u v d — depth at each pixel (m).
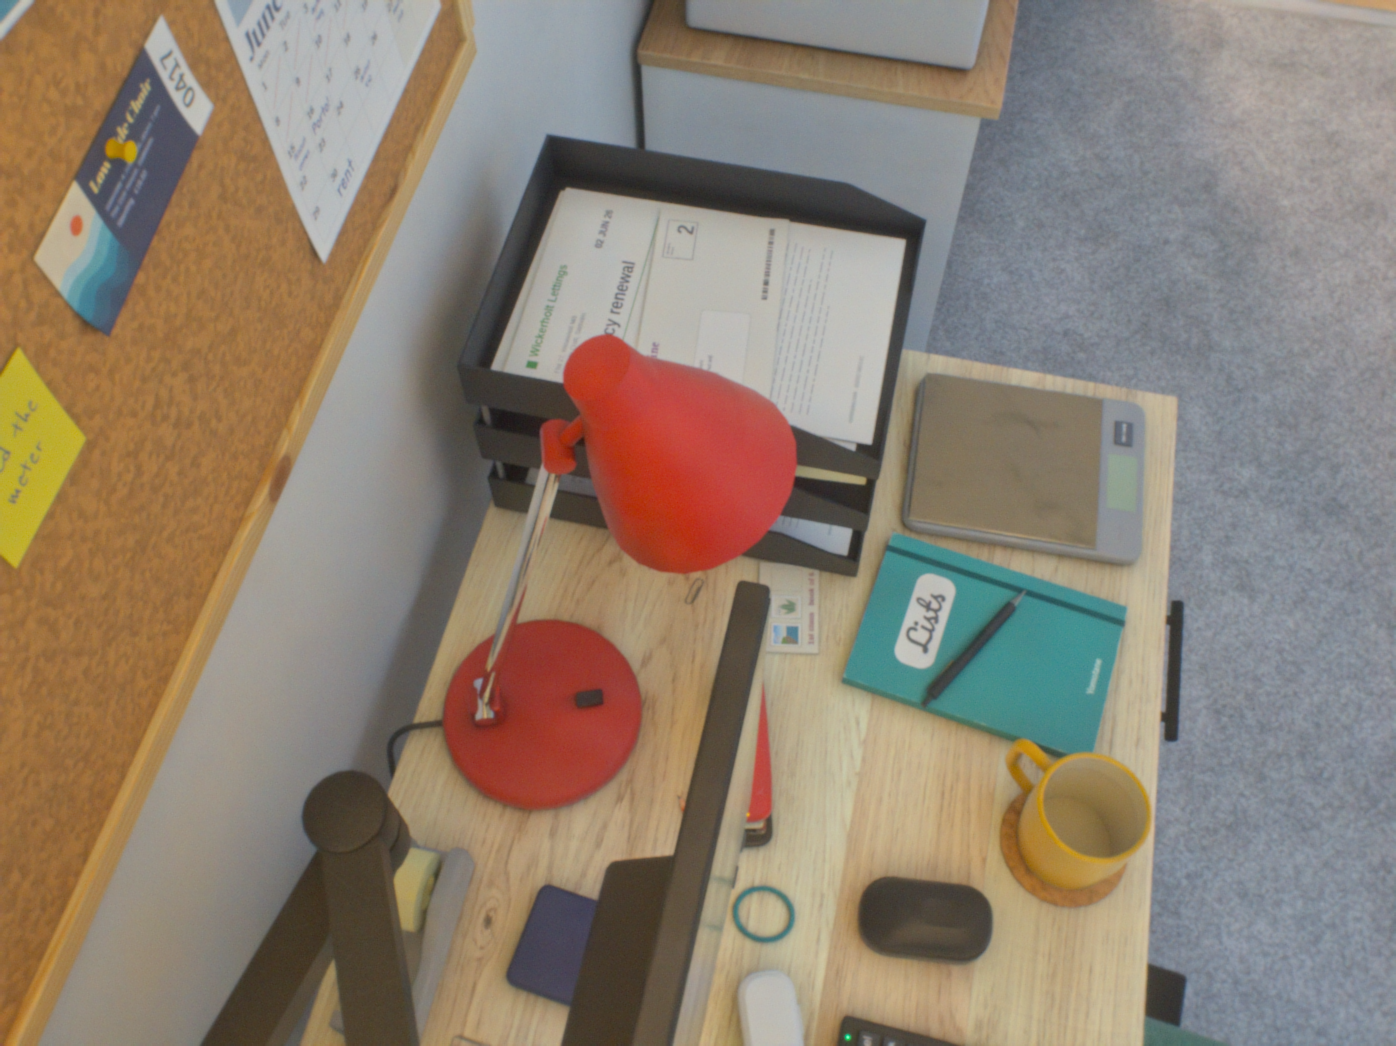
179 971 0.849
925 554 1.152
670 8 1.623
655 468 0.714
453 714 1.074
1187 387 2.147
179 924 0.836
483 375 1.004
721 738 0.562
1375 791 1.812
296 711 0.959
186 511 0.724
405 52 0.895
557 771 1.049
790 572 1.155
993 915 1.012
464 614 1.139
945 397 1.228
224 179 0.696
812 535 1.166
